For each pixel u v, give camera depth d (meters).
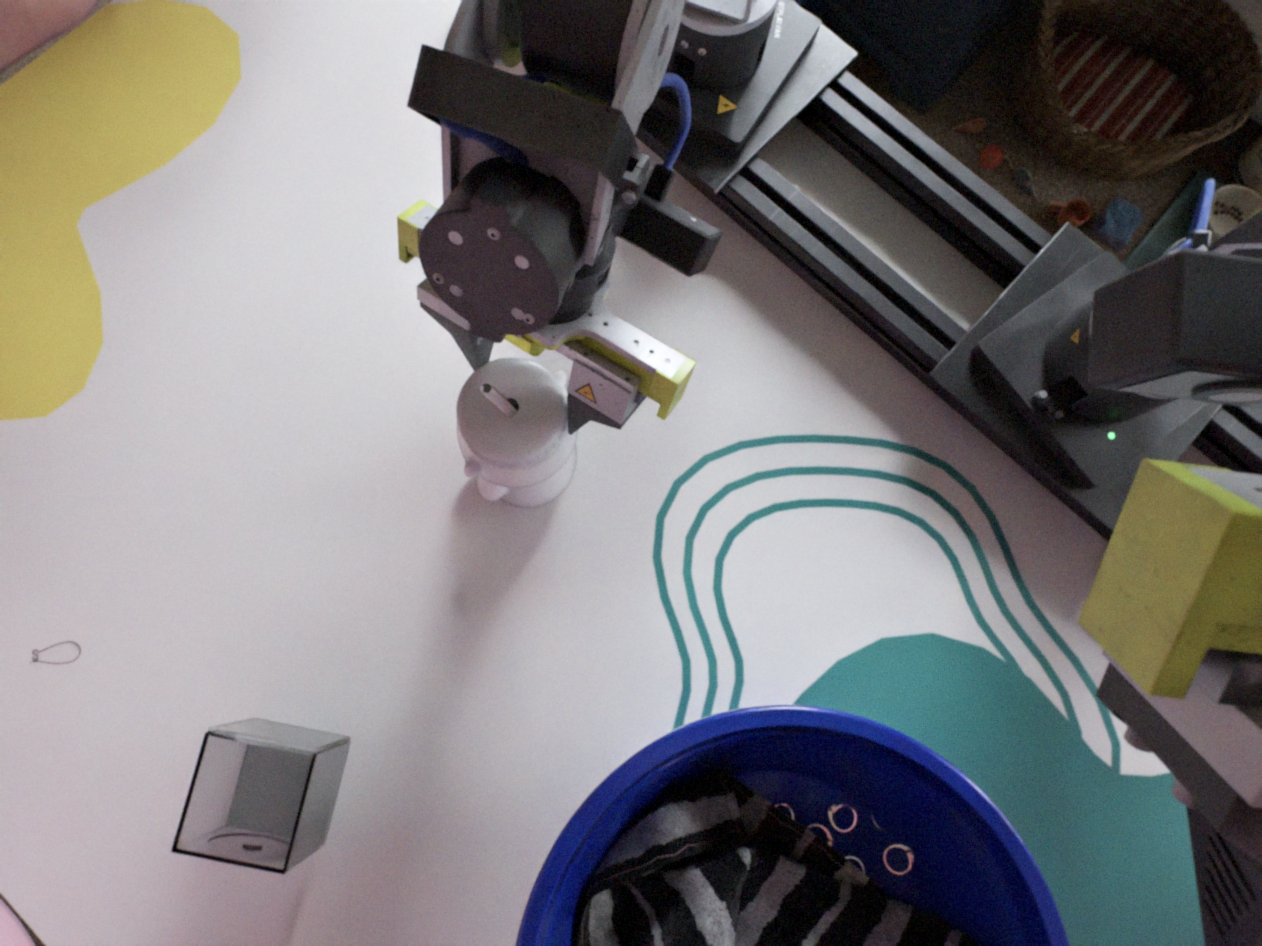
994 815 0.519
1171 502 0.125
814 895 0.566
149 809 0.598
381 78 0.731
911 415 0.679
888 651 0.637
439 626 0.631
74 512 0.642
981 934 0.553
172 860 0.591
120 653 0.620
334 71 0.731
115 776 0.602
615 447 0.666
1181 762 0.136
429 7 0.748
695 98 0.666
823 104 0.694
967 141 1.575
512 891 0.593
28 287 0.680
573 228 0.333
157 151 0.709
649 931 0.559
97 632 0.623
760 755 0.583
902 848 0.602
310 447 0.658
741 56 0.638
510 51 0.328
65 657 0.618
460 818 0.603
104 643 0.621
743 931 0.564
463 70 0.290
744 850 0.559
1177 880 0.608
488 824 0.602
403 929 0.586
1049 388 0.622
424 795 0.605
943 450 0.673
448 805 0.604
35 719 0.608
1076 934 0.598
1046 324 0.633
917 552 0.655
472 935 0.586
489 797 0.606
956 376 0.638
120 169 0.705
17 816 0.594
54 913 0.581
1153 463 0.130
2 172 0.701
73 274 0.683
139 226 0.694
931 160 0.686
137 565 0.634
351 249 0.695
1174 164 1.577
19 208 0.694
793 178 0.722
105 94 0.720
